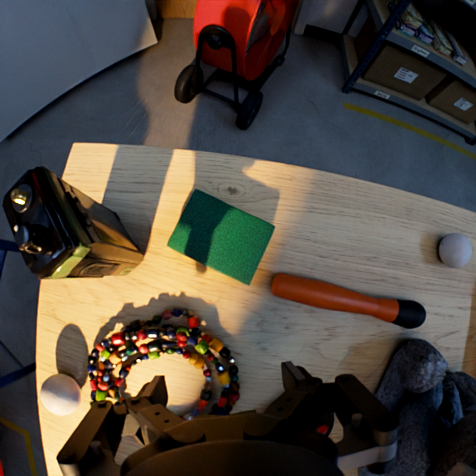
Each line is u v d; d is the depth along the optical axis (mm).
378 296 233
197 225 209
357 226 243
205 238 207
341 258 237
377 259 239
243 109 1012
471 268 248
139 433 104
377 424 69
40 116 1144
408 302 210
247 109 1009
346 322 227
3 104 879
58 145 1121
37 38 749
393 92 1190
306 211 242
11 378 405
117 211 229
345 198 248
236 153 1170
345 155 1214
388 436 62
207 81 1170
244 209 238
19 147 1104
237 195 240
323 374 217
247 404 208
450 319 234
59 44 851
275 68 1284
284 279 209
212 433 84
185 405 203
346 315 228
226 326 219
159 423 84
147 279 221
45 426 183
